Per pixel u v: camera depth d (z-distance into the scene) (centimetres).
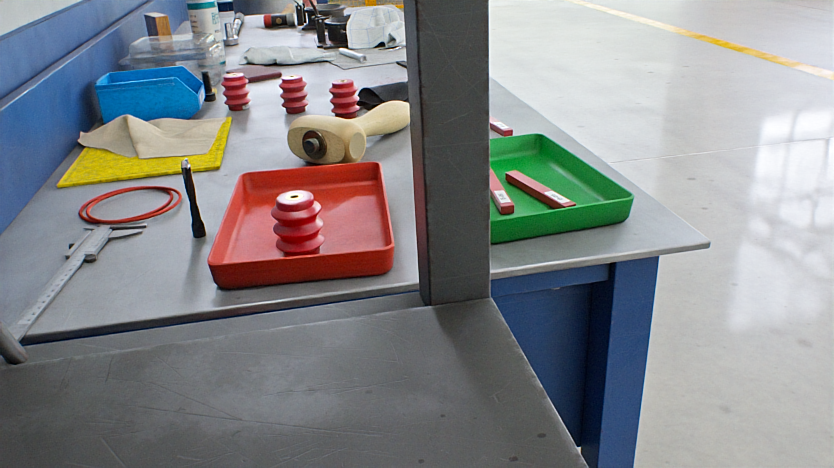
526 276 69.7
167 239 72.5
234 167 92.4
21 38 96.3
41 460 31.7
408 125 106.1
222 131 106.6
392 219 74.3
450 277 42.2
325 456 31.2
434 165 38.9
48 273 66.7
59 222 78.2
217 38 152.7
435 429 32.5
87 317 58.8
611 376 76.3
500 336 39.3
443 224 40.6
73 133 104.5
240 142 102.5
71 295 62.4
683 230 68.3
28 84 91.6
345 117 110.4
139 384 36.8
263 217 75.8
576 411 85.0
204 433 33.0
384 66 147.0
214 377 37.0
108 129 104.7
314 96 126.0
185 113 114.8
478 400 34.3
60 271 66.0
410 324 40.9
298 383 36.2
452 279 42.3
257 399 35.2
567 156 82.8
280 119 112.9
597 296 75.7
